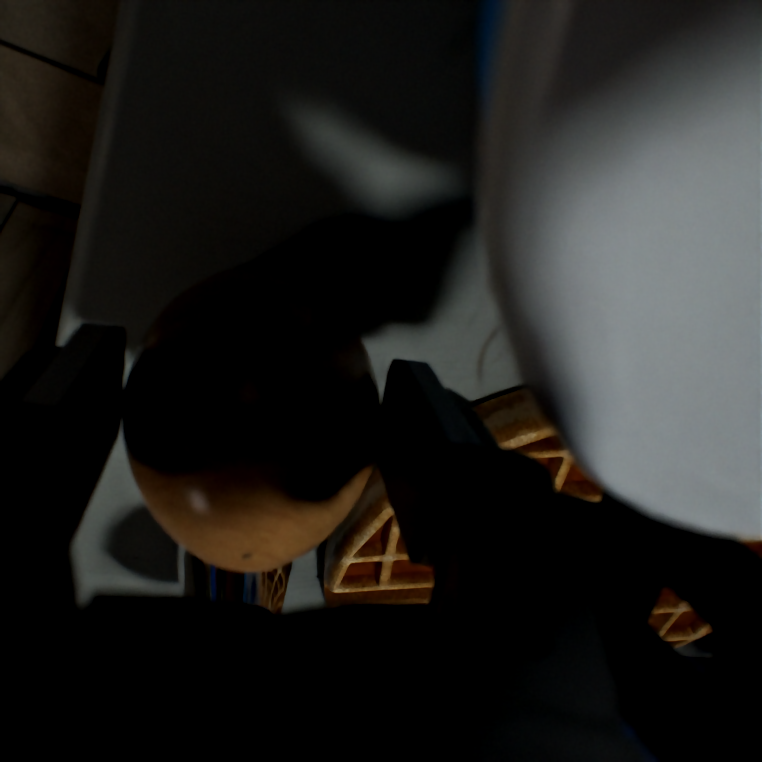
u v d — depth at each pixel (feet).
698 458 0.174
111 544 0.680
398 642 0.181
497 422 0.561
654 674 0.274
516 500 0.261
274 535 0.335
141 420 0.351
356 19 0.365
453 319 0.522
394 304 0.505
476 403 0.593
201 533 0.335
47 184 3.185
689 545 0.253
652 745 0.255
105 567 0.707
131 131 0.393
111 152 0.400
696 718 0.237
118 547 0.685
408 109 0.402
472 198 0.449
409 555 0.334
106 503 0.632
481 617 0.168
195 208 0.432
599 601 0.281
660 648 0.290
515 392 0.579
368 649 0.177
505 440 0.550
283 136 0.405
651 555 0.256
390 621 0.193
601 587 0.278
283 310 0.370
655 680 0.271
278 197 0.433
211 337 0.351
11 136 3.012
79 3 2.679
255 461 0.327
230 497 0.326
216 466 0.326
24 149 3.058
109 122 0.389
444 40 0.377
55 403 0.271
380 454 0.417
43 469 0.221
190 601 0.186
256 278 0.397
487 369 0.565
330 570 0.674
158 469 0.340
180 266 0.461
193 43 0.364
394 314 0.512
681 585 0.243
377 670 0.171
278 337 0.354
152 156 0.405
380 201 0.443
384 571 0.666
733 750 0.223
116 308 0.479
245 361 0.342
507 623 0.168
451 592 0.215
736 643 0.223
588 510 0.297
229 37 0.364
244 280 0.393
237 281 0.392
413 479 0.341
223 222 0.441
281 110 0.394
